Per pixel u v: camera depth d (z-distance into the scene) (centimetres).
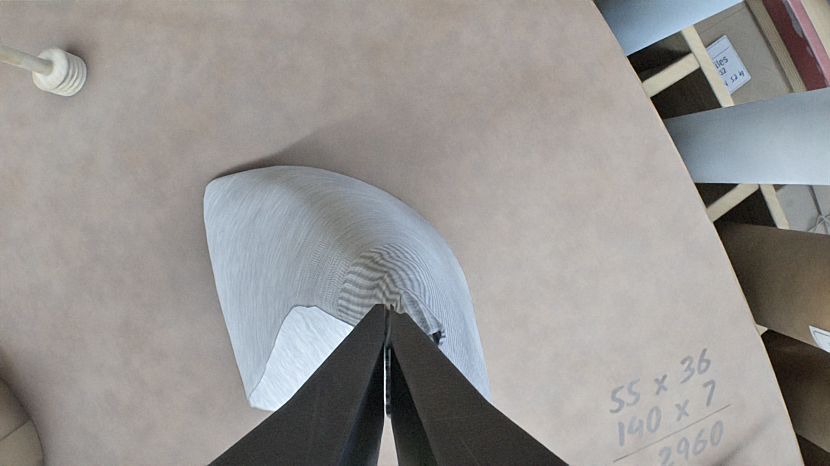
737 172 33.8
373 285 13.7
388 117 30.5
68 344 30.4
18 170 29.7
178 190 30.2
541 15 30.5
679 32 43.3
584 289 31.5
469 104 30.6
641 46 39.5
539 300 31.4
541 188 31.0
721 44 77.4
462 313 18.7
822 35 37.4
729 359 32.2
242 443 7.9
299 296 19.9
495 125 30.7
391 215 20.5
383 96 30.4
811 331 31.2
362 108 30.4
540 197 31.1
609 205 31.3
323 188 24.0
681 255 31.6
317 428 8.3
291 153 30.4
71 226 30.0
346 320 15.2
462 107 30.6
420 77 30.4
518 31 30.5
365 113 30.4
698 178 39.8
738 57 77.6
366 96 30.4
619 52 30.8
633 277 31.6
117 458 30.9
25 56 23.9
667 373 32.0
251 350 26.8
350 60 30.2
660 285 31.7
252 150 30.3
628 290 31.6
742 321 32.1
